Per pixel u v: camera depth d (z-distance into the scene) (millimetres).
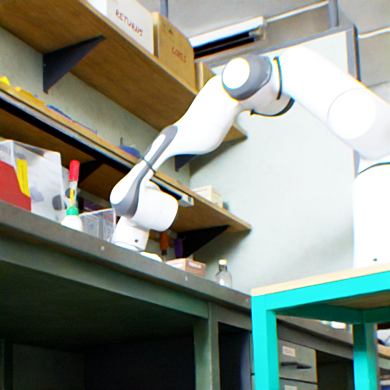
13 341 2022
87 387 2082
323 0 4202
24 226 1116
